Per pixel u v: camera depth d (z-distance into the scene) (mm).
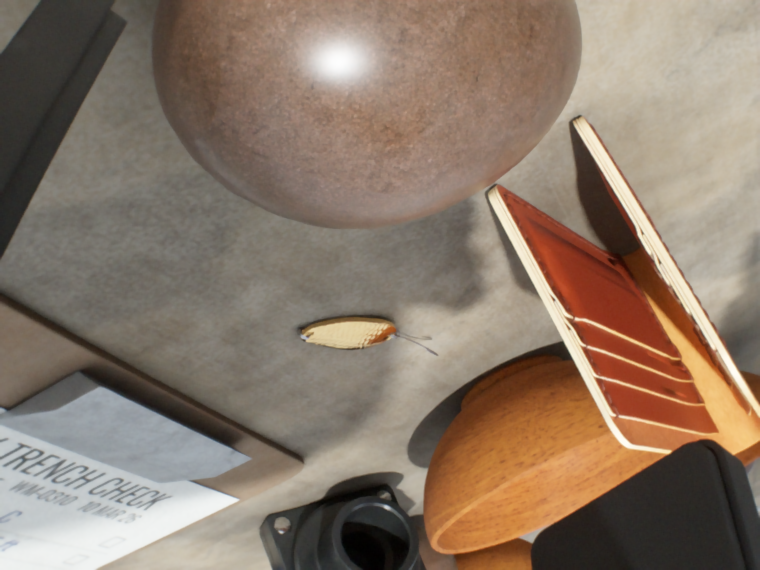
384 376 362
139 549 412
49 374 258
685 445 119
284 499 441
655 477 120
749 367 587
